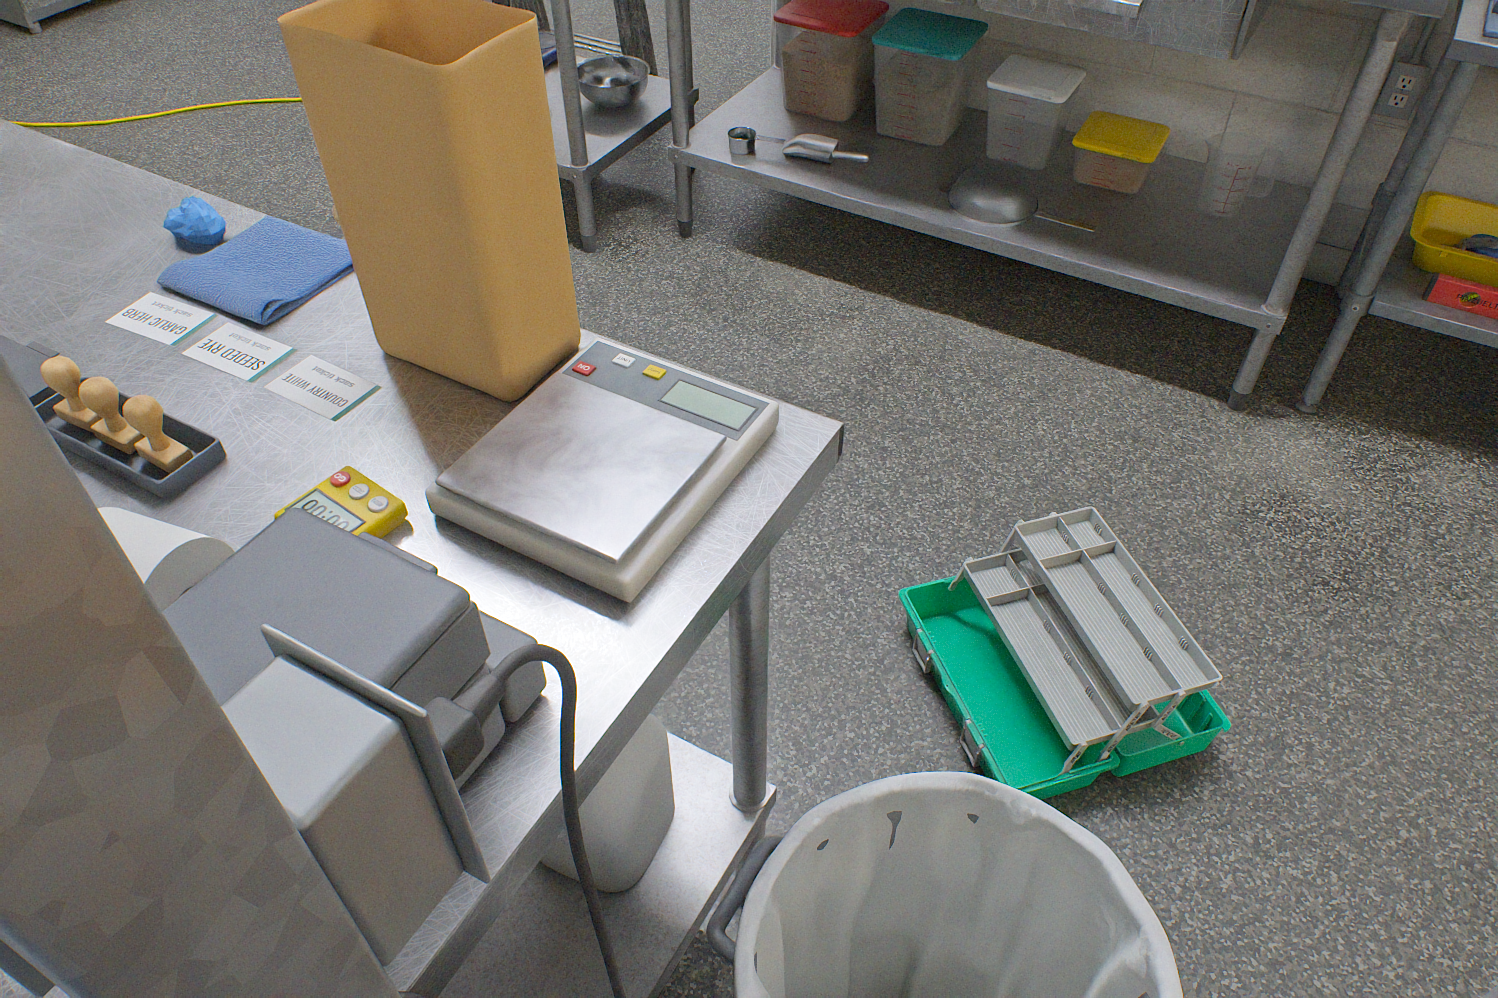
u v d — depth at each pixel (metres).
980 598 1.769
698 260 2.706
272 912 0.300
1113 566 1.748
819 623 1.889
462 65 0.736
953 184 2.484
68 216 1.156
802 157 2.559
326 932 0.327
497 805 0.666
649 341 2.467
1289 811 1.637
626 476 0.817
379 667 0.557
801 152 2.583
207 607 0.585
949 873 1.106
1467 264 2.090
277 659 0.343
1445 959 1.480
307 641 0.569
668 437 0.849
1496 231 2.205
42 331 1.010
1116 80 2.592
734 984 0.917
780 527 0.873
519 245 0.864
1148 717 1.615
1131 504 2.101
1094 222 2.368
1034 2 1.952
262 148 3.112
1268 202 2.433
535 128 0.829
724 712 1.758
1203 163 2.560
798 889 1.023
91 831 0.233
